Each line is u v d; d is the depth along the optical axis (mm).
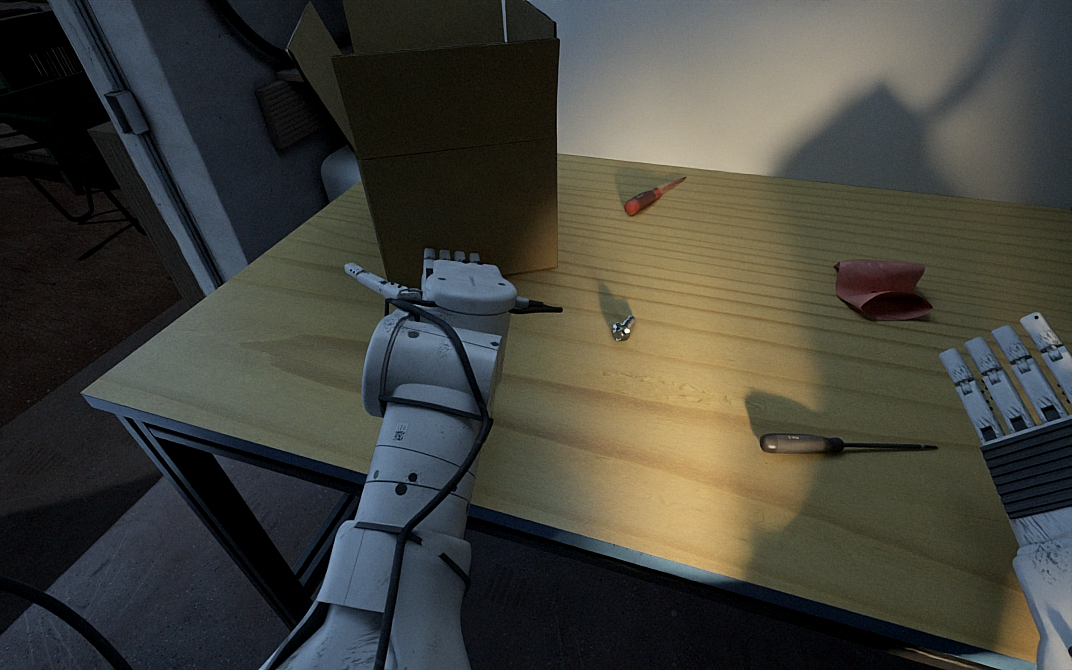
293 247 886
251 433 592
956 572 463
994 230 889
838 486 529
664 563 482
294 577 1017
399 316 425
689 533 494
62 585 1287
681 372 652
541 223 766
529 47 590
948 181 968
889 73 895
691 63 975
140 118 1171
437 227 730
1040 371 404
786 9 884
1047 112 865
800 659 1140
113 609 1243
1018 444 386
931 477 535
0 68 2481
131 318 2069
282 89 1339
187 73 1133
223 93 1221
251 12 1249
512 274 813
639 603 1233
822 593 452
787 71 938
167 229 1552
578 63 1034
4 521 1420
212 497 792
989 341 684
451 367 398
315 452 571
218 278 1454
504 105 639
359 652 313
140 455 1575
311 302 771
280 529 1389
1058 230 886
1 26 2432
